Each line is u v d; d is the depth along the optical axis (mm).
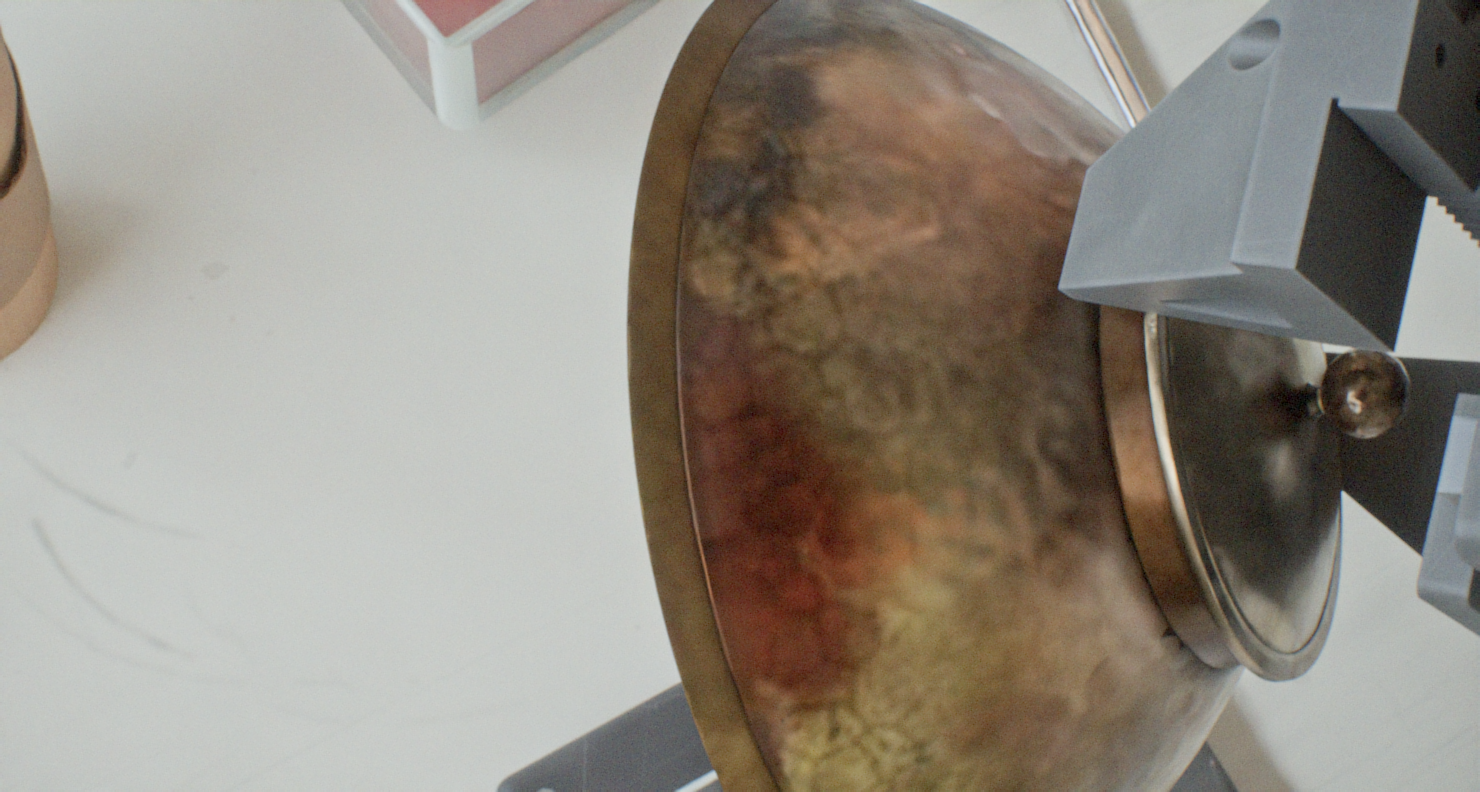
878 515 330
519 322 719
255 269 724
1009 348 338
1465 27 310
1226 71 317
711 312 334
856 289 335
